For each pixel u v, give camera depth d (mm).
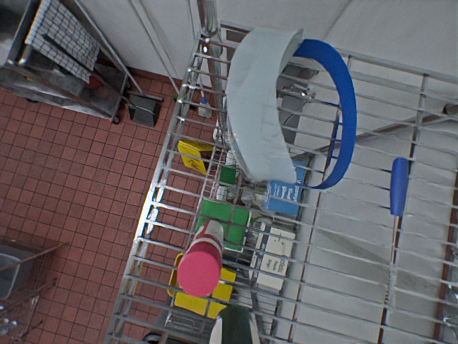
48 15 846
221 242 132
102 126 1682
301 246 542
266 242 524
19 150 1662
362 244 327
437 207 229
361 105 435
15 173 1641
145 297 1539
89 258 1570
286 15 774
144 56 1386
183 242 1582
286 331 502
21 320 1376
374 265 292
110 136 1673
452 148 230
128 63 1563
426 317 166
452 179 221
